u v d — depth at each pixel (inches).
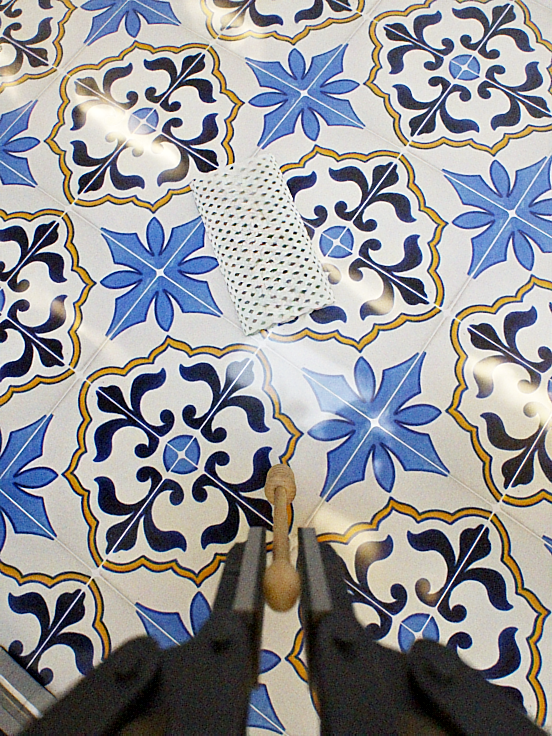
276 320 7.30
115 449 7.26
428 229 7.79
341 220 7.90
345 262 7.74
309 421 7.21
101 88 8.74
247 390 7.36
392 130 8.23
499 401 7.13
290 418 7.23
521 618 6.47
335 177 8.09
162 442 7.25
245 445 7.18
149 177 8.27
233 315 7.64
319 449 7.11
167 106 8.57
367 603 6.62
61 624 6.75
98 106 8.65
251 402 7.32
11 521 7.10
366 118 8.31
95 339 7.67
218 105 8.52
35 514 7.11
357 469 7.02
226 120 8.44
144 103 8.61
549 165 7.94
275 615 6.64
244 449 7.17
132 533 6.98
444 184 7.96
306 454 7.11
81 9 9.19
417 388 7.24
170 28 8.97
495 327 7.38
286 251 7.55
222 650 2.11
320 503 6.94
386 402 7.21
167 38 8.92
